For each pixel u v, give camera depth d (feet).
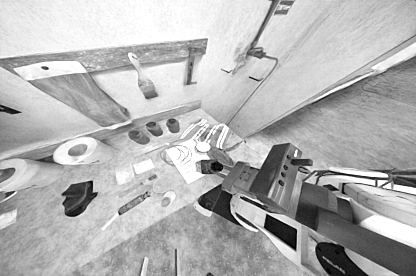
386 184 0.659
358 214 0.359
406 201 0.337
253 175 0.689
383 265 0.263
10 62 0.795
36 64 0.792
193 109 2.603
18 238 1.196
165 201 1.161
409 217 0.292
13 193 1.470
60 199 1.434
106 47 0.964
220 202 3.020
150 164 1.755
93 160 1.518
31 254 1.123
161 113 2.167
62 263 1.088
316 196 0.429
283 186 0.350
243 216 1.668
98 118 1.425
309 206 0.420
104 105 1.303
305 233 1.152
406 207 0.302
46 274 1.043
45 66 0.806
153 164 1.758
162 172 1.678
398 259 0.249
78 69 0.954
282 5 1.354
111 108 1.392
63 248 1.153
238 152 1.921
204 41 1.287
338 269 0.814
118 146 1.965
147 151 1.858
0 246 1.156
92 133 1.804
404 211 0.299
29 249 1.145
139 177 1.626
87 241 1.189
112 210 1.367
